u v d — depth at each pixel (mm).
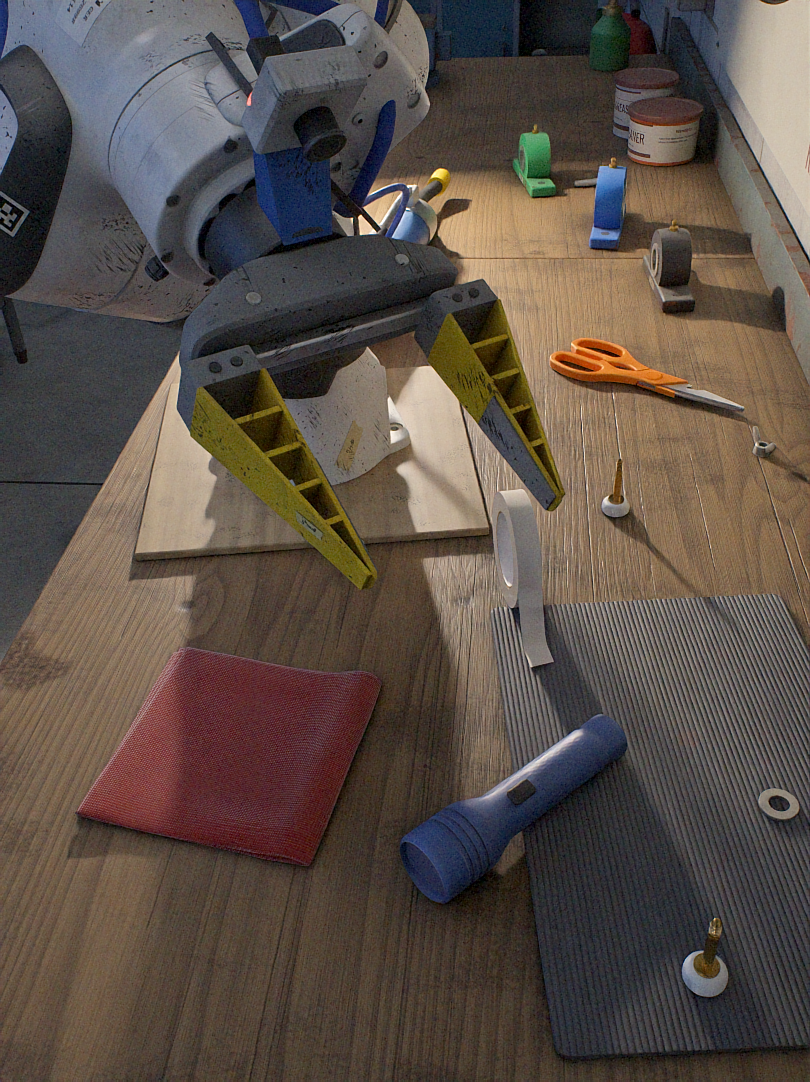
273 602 848
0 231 477
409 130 458
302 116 379
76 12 446
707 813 661
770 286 1267
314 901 627
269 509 937
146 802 684
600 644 788
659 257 1253
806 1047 545
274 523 920
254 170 420
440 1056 550
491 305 443
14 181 464
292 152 402
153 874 647
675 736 713
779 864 630
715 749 703
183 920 620
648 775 687
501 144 1778
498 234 1457
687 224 1458
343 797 688
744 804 666
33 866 655
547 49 4329
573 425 1047
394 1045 556
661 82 1709
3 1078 550
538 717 732
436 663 785
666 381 1086
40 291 505
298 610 839
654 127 1625
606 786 681
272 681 765
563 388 1107
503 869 640
